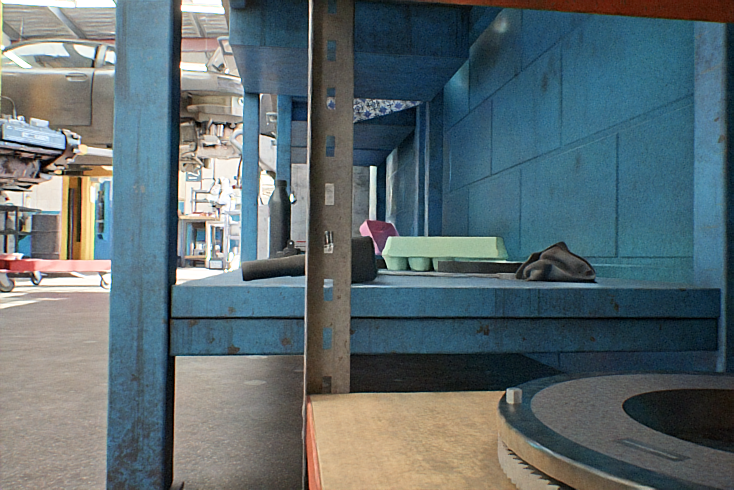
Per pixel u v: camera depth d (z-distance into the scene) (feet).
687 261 2.831
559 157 4.191
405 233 9.864
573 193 3.970
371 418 1.351
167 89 1.821
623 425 0.953
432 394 1.596
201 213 36.102
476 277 2.645
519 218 4.911
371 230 5.982
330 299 1.888
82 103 19.815
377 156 9.551
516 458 0.942
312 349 1.599
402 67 5.424
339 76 1.620
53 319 6.895
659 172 3.038
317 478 0.992
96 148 20.093
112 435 1.784
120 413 1.788
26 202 28.811
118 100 1.801
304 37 4.971
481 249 3.959
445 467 1.042
